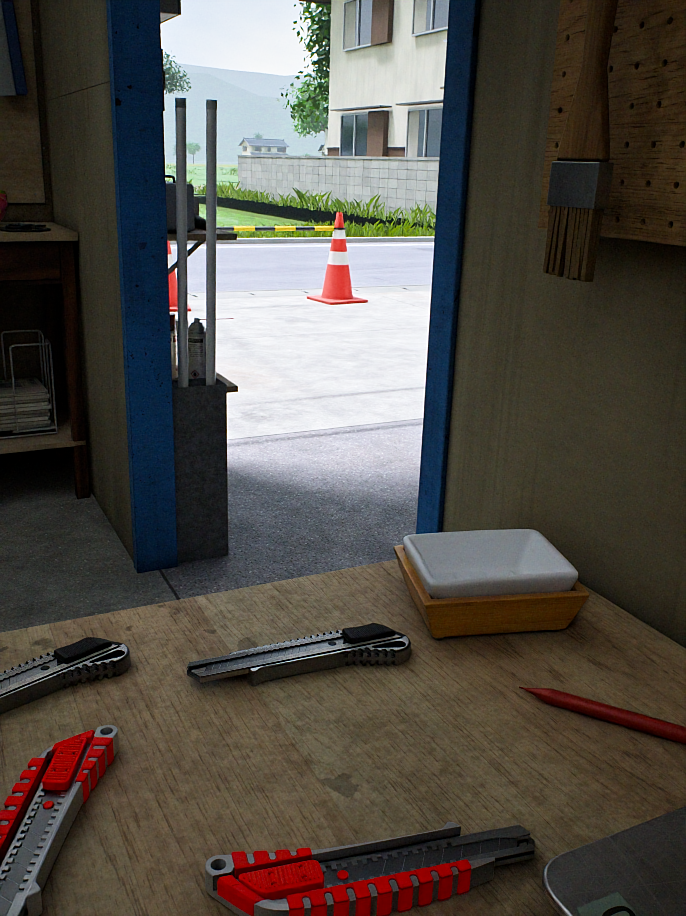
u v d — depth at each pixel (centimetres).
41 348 310.7
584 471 72.1
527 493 79.4
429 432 92.3
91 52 218.1
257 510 283.0
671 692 58.0
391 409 405.1
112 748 49.4
